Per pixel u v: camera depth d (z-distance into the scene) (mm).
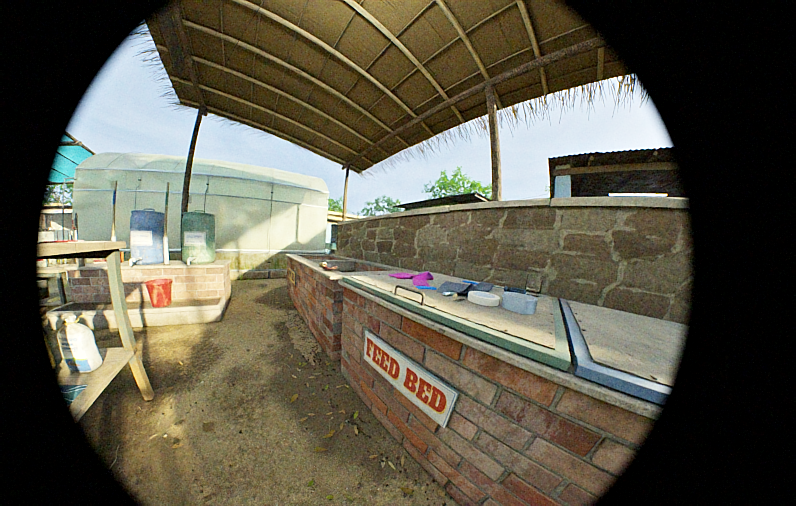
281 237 3454
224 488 287
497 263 1006
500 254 991
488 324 356
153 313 1010
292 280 2059
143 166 1738
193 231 1417
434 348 453
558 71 602
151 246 1188
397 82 1227
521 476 209
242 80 1238
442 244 1372
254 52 930
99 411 273
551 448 181
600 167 1400
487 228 1063
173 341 930
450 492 334
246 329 1359
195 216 1415
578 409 166
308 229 3777
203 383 688
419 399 472
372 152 2514
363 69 1141
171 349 846
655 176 994
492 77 901
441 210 1344
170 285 1189
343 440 565
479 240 1115
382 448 539
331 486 379
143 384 447
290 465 428
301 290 1716
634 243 389
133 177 1640
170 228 2183
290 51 962
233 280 2945
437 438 415
